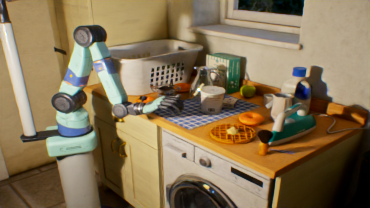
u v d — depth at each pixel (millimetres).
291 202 1389
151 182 1913
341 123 1592
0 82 2372
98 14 2014
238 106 1783
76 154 1722
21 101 1584
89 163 1793
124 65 1820
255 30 2060
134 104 1492
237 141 1400
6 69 2366
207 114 1687
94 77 2179
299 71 1599
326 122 1602
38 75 2516
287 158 1301
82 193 1831
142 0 2159
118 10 2083
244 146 1389
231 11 2243
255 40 1846
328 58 1616
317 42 1630
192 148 1548
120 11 2093
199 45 2103
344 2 1487
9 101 2454
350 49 1531
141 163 1943
